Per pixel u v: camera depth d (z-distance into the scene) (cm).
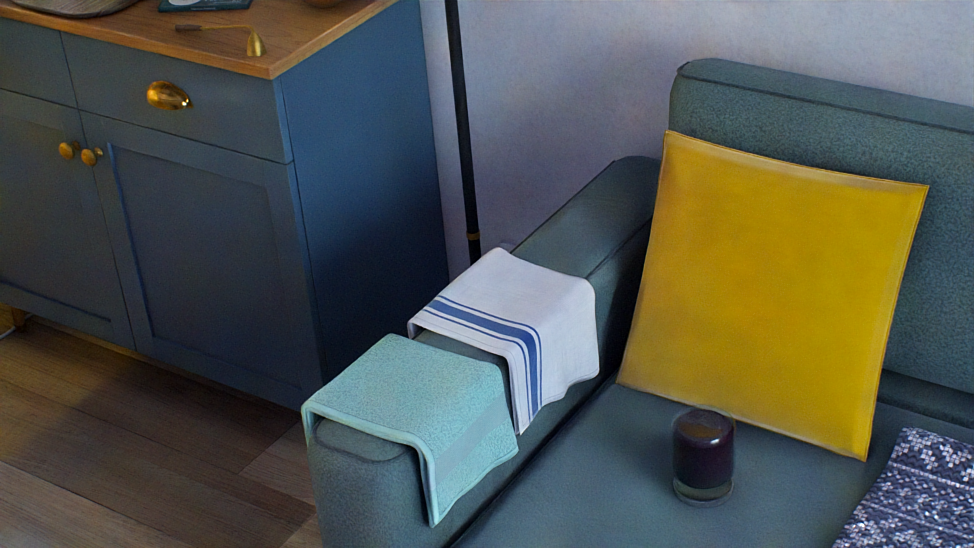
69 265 312.6
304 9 267.2
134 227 293.9
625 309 245.2
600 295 236.6
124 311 308.3
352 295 284.8
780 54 244.6
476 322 223.8
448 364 214.5
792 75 228.2
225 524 287.3
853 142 220.1
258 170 264.5
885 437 223.9
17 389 328.4
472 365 214.0
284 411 314.9
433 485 202.5
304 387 287.6
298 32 259.1
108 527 289.1
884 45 233.9
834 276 215.4
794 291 217.8
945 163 213.6
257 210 271.2
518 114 280.8
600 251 239.2
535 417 228.2
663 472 221.2
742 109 228.1
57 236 309.9
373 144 278.9
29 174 304.6
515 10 269.5
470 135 289.9
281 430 309.7
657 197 231.9
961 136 211.9
